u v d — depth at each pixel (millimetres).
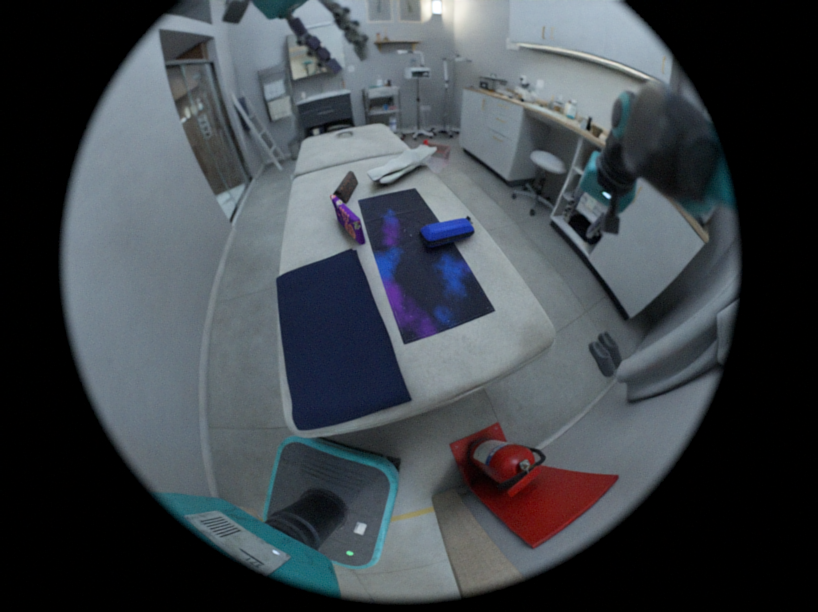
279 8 109
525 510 232
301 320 475
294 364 404
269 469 606
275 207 1966
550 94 1346
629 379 412
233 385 880
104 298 300
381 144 1210
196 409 666
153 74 382
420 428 793
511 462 394
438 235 594
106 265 334
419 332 469
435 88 2727
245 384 895
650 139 60
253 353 1022
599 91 868
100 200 279
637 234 777
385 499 438
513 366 413
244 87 1837
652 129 55
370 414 347
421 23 1854
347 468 516
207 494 338
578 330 1008
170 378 585
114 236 394
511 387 873
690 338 197
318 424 321
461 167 2289
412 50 2182
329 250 645
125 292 443
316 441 588
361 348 431
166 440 350
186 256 997
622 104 101
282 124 2480
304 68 1894
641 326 909
